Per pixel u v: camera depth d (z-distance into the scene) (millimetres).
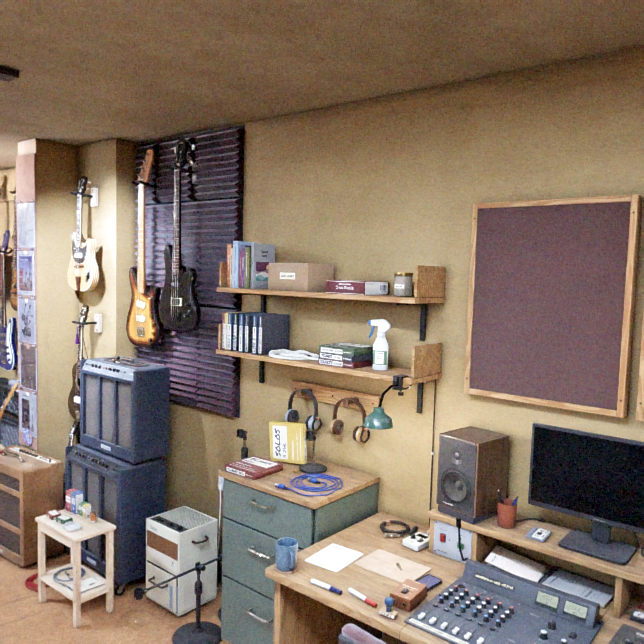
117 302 3876
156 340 3663
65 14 1945
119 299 3885
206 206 3497
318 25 1975
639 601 2101
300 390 3039
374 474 2865
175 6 1862
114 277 3866
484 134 2447
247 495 2750
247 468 2798
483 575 2165
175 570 3220
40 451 4025
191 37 2108
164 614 3259
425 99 2609
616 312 2116
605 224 2126
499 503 2281
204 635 3033
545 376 2282
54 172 3962
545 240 2260
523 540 2176
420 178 2641
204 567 3015
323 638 2503
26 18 1985
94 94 2840
